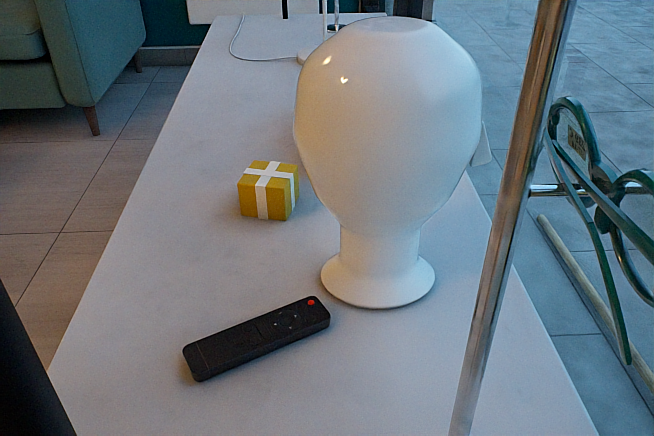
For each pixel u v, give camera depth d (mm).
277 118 979
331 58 441
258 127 949
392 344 540
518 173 209
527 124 197
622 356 183
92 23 1922
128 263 646
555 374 508
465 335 549
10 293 1360
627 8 3575
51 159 1931
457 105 440
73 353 533
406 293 577
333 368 516
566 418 470
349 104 431
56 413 100
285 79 1138
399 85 421
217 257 654
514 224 223
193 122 967
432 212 514
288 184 700
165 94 2418
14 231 1576
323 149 461
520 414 473
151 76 2604
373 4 2430
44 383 96
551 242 1515
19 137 2076
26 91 1919
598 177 222
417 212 500
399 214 496
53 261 1462
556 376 507
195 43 2675
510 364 518
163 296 599
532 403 483
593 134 224
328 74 437
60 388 499
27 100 1938
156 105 2318
